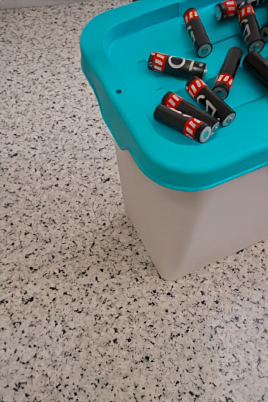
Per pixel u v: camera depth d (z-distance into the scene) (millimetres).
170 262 456
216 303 509
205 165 254
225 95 296
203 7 361
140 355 477
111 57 330
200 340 485
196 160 256
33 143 659
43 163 636
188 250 424
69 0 857
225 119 279
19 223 577
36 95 719
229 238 460
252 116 293
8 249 554
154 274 531
